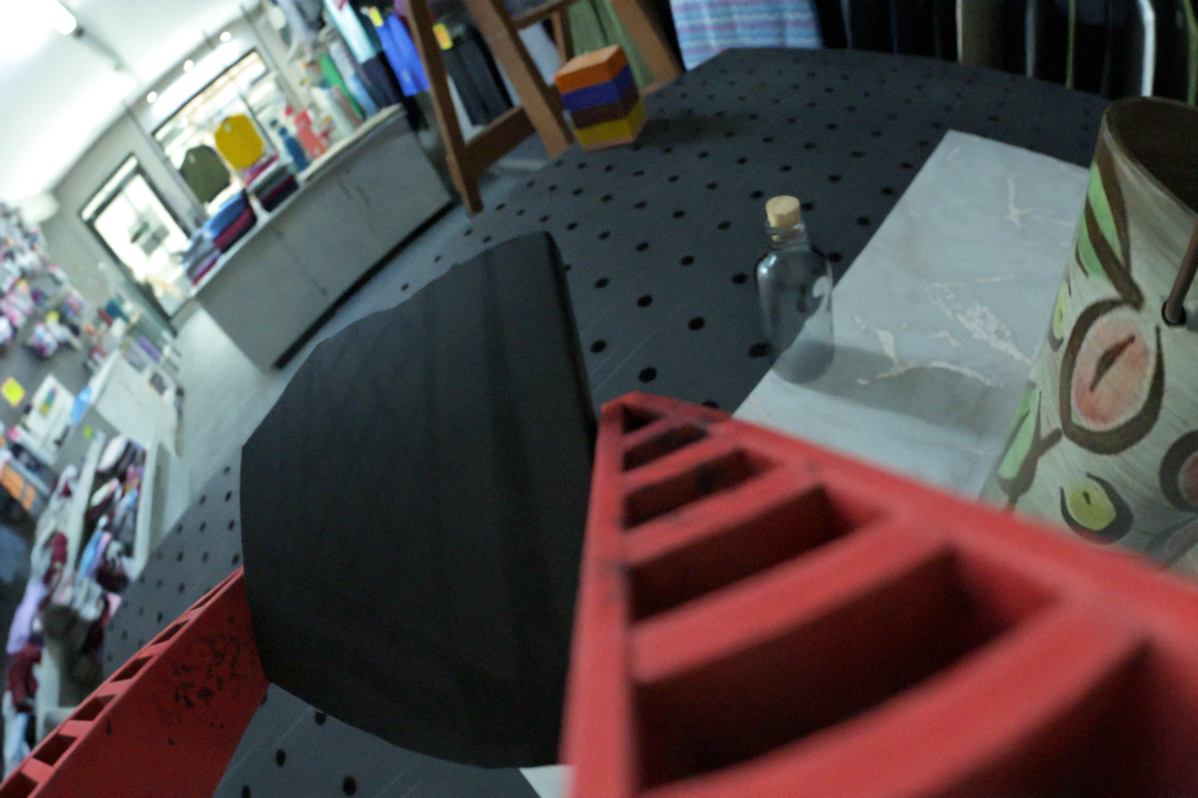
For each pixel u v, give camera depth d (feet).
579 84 1.700
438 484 0.186
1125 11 1.401
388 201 9.026
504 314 0.202
